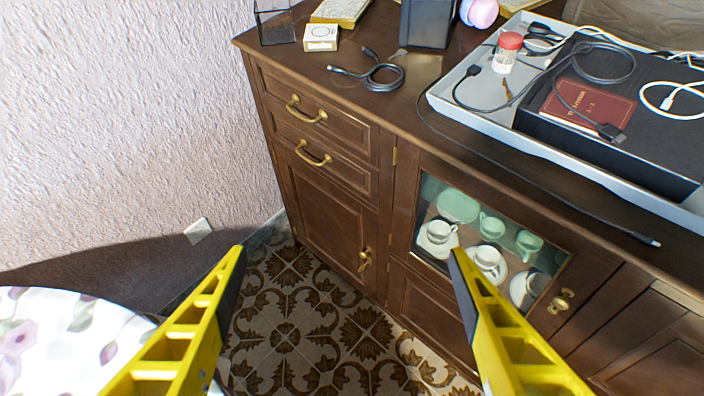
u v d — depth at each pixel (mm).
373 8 966
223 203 1370
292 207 1369
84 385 617
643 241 529
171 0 899
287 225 1701
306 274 1552
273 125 1078
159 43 928
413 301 1150
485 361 128
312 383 1304
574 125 573
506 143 659
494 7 835
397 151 762
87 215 1012
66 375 628
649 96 581
